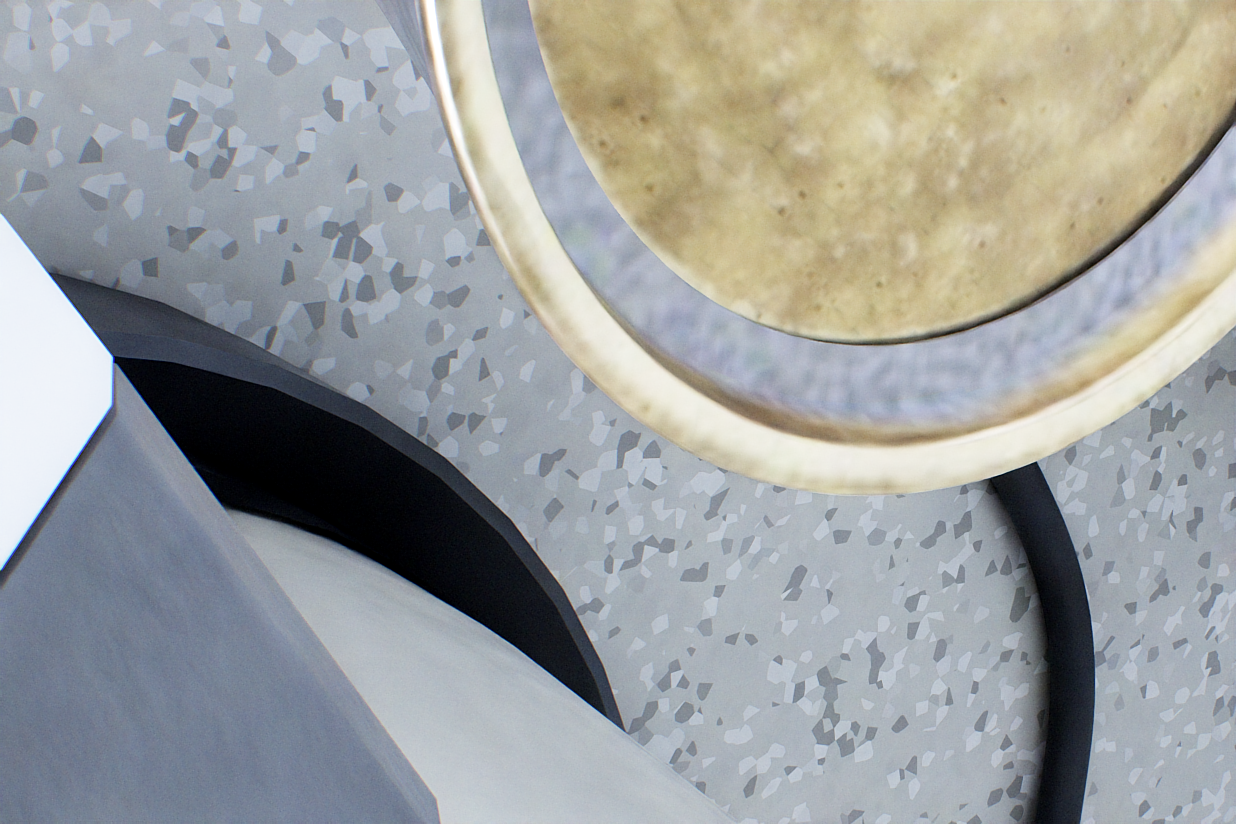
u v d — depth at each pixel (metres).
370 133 0.362
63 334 0.055
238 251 0.357
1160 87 0.267
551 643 0.374
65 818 0.051
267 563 0.311
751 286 0.247
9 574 0.052
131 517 0.055
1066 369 0.268
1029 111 0.257
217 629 0.056
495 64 0.224
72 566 0.053
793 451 0.247
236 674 0.056
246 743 0.056
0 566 0.052
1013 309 0.266
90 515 0.054
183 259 0.353
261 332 0.362
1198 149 0.274
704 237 0.242
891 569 0.438
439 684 0.300
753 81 0.239
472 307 0.379
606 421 0.398
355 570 0.321
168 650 0.055
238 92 0.350
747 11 0.236
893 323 0.258
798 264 0.249
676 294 0.241
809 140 0.244
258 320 0.361
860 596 0.435
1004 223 0.261
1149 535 0.469
